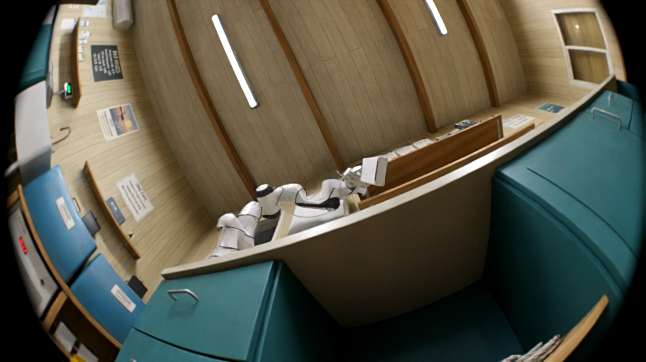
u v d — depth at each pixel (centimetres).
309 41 169.2
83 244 48.6
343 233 40.9
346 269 45.3
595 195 10.7
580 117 24.1
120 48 122.6
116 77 123.7
